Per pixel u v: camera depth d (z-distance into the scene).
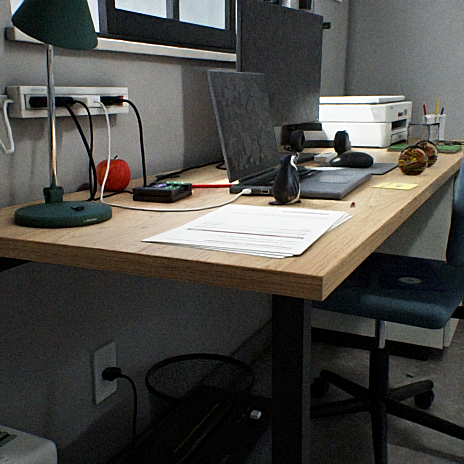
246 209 1.083
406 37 2.938
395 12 2.939
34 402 1.271
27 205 1.148
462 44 2.848
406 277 1.646
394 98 2.339
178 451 1.068
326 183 1.288
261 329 2.343
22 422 1.247
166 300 1.703
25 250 0.892
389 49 2.978
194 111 1.752
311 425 1.860
